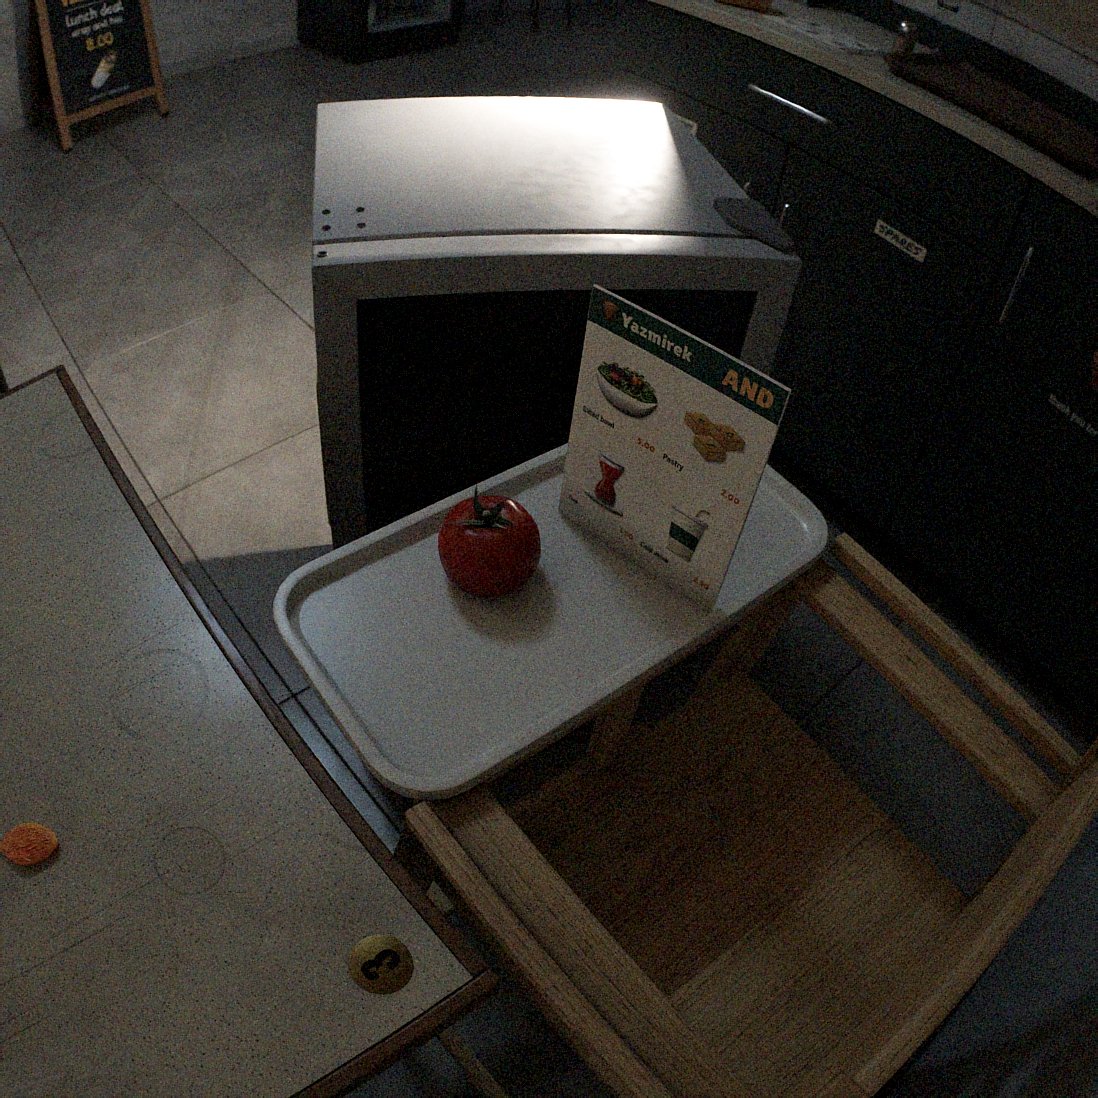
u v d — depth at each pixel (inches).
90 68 110.37
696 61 58.83
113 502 26.86
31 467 27.58
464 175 35.36
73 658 22.76
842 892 27.85
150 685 22.56
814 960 26.10
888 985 25.44
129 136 117.89
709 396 21.84
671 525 25.31
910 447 61.08
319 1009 17.41
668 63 60.89
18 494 26.68
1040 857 16.74
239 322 83.74
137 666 22.91
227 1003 17.14
